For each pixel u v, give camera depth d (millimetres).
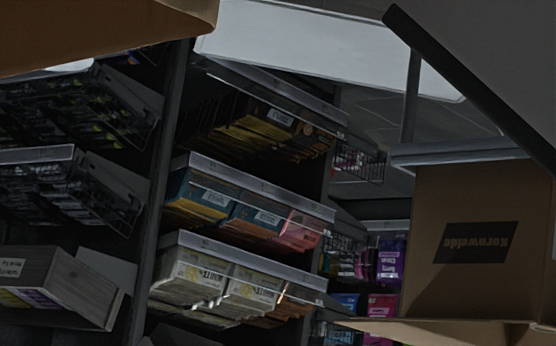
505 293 1933
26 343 3507
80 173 3206
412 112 2112
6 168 3306
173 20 404
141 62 3506
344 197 5888
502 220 1972
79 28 442
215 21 385
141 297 3266
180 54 3411
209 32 391
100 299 3185
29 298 3301
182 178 3355
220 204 3455
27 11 471
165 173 3351
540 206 1933
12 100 3330
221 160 3819
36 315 3392
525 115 89
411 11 104
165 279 3310
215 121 3609
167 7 408
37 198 3368
